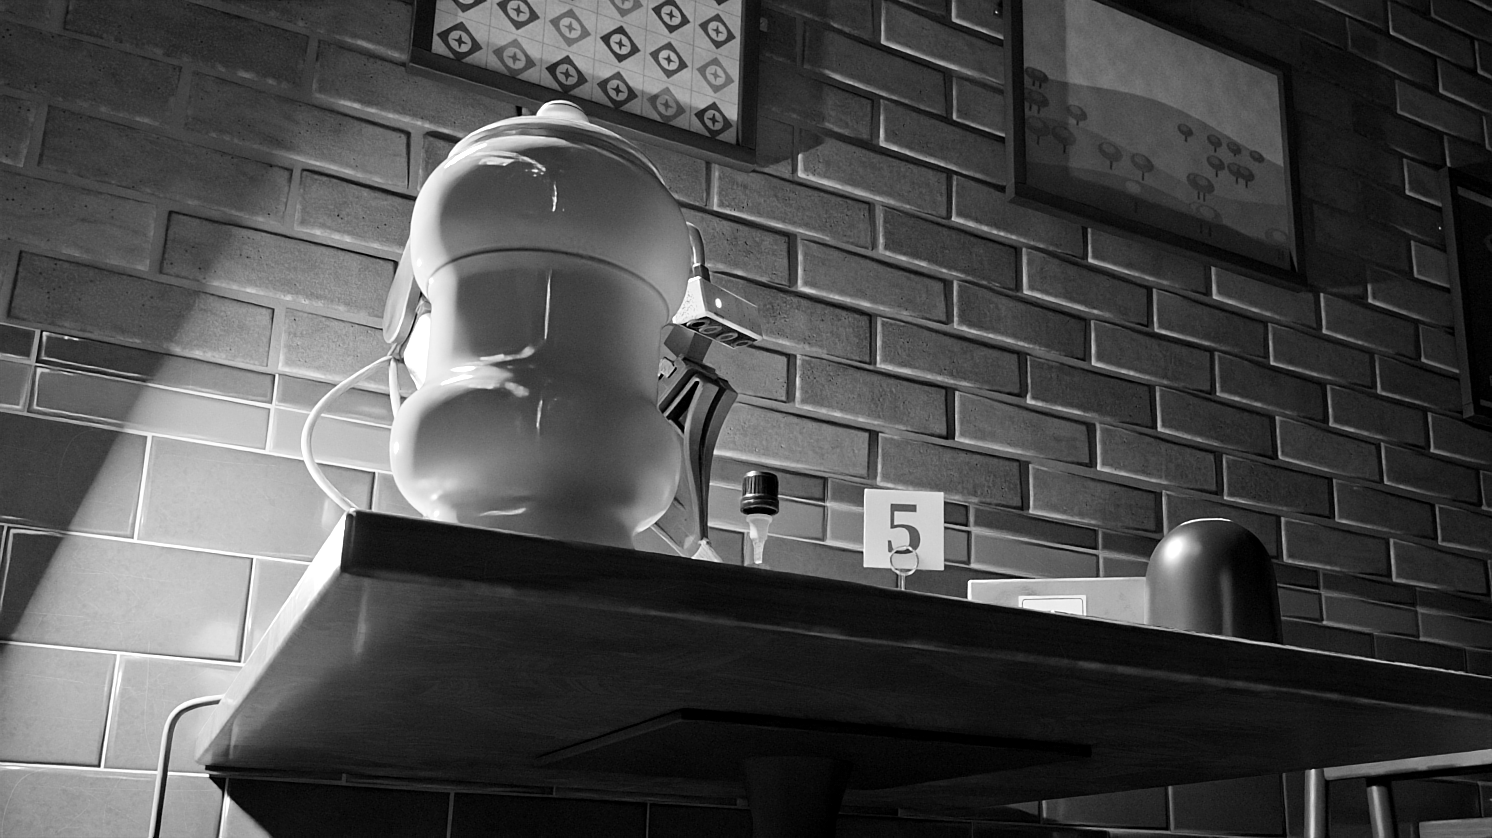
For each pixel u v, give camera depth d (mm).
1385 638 1998
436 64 1442
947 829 1571
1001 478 1718
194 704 1040
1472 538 2146
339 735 993
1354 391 2087
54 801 1154
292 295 1340
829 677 725
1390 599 2020
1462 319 2220
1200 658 726
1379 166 2232
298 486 1304
